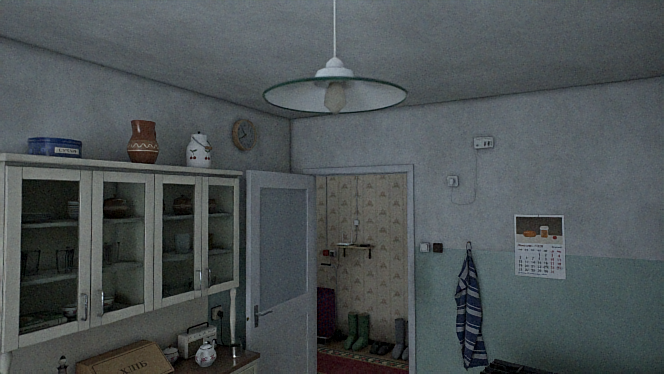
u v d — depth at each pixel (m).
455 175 3.148
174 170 2.315
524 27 1.810
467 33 1.868
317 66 2.318
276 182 3.222
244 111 3.315
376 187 5.304
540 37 1.925
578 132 2.777
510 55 2.163
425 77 2.544
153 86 2.586
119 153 2.381
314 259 3.793
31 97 2.001
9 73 1.926
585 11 1.663
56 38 1.918
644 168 2.608
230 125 3.173
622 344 2.645
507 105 2.986
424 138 3.267
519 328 2.921
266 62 2.247
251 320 2.925
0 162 1.669
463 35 1.890
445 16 1.691
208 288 2.543
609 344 2.676
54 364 2.051
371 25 1.772
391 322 5.173
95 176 1.946
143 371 2.217
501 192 2.992
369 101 1.219
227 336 3.110
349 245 5.311
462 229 3.115
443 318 3.169
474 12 1.657
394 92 1.095
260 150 3.481
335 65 1.109
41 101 2.038
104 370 2.101
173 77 2.524
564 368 2.790
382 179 5.268
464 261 3.060
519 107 2.949
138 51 2.080
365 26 1.782
